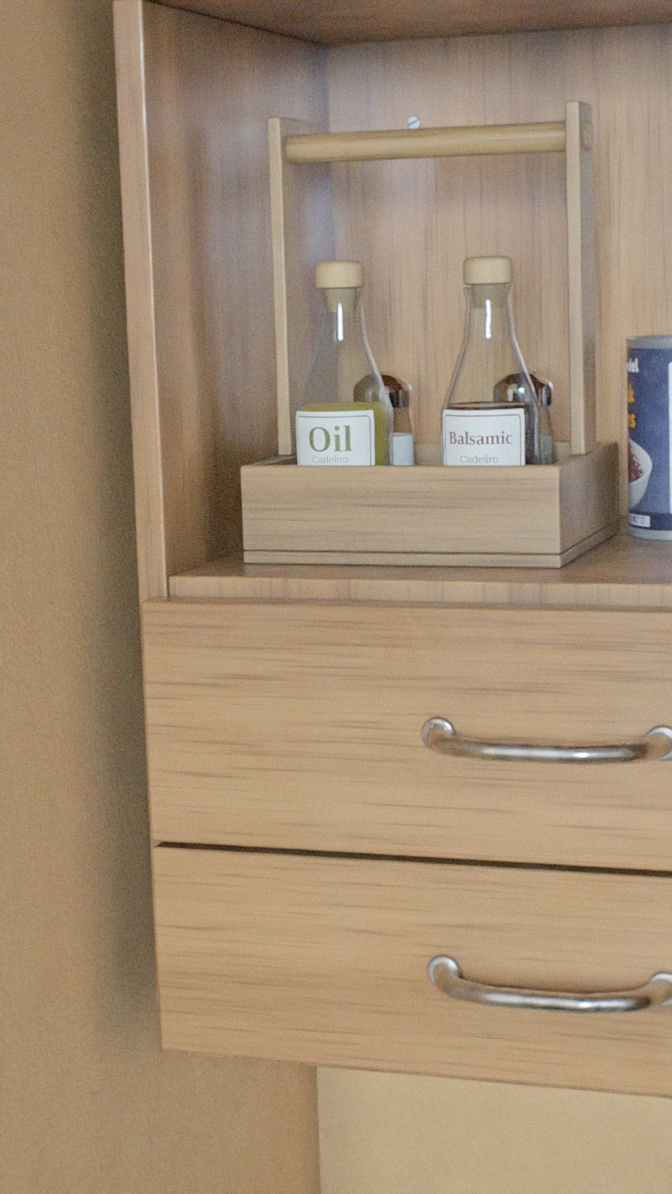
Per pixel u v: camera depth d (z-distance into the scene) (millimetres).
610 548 1186
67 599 1103
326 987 1114
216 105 1183
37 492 1069
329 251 1364
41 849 1081
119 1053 1174
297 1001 1120
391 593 1094
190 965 1137
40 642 1075
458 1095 1451
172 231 1129
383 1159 1475
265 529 1162
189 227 1151
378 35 1302
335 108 1357
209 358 1180
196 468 1166
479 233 1340
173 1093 1245
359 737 1088
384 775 1087
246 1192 1359
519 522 1118
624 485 1335
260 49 1244
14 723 1051
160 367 1118
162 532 1127
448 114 1335
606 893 1060
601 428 1335
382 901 1097
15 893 1055
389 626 1074
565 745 1020
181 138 1138
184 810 1124
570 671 1049
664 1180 1414
